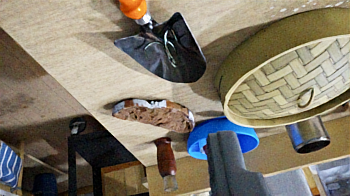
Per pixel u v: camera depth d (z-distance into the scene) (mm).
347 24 398
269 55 406
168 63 449
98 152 2347
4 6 325
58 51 395
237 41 440
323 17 403
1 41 1521
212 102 577
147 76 473
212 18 393
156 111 539
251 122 583
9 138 2330
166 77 468
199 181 755
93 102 508
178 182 765
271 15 407
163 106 526
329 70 442
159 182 776
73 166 2040
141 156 739
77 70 433
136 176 2772
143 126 610
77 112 2189
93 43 394
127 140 651
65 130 2376
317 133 628
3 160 2026
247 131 618
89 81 459
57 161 2833
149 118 559
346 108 674
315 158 720
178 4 364
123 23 374
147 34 376
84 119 2287
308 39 390
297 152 672
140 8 327
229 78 454
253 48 426
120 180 2788
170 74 469
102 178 2829
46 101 2012
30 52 388
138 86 491
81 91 476
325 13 406
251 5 386
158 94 521
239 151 107
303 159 725
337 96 573
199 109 591
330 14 405
